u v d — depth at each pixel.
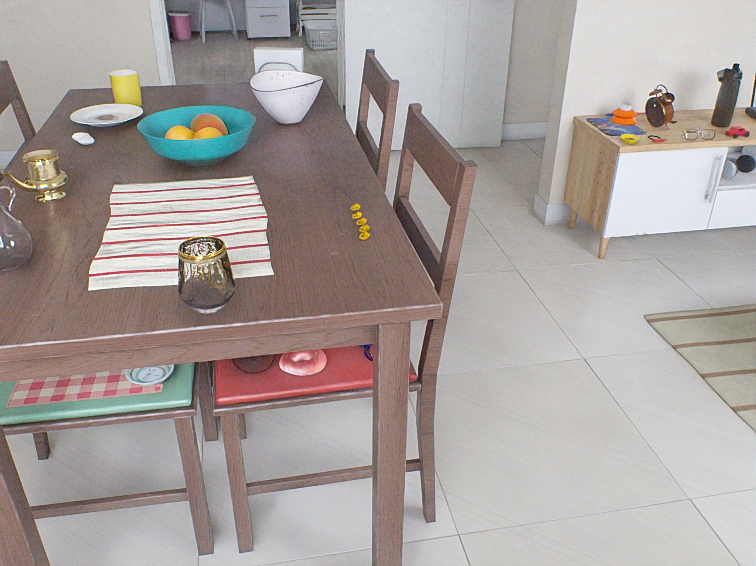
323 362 1.438
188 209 1.390
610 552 1.594
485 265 2.787
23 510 1.217
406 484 1.772
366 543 1.612
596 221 2.778
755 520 1.676
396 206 1.648
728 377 2.151
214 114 1.730
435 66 3.744
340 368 1.450
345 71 3.709
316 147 1.721
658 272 2.745
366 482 1.776
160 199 1.432
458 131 3.944
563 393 2.091
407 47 3.676
